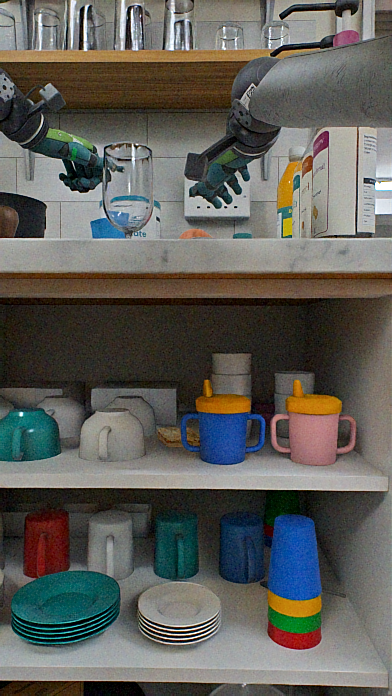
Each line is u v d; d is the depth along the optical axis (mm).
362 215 694
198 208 1138
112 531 868
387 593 644
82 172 901
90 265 566
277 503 999
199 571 904
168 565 875
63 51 979
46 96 697
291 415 702
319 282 620
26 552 889
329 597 818
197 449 712
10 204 882
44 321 1177
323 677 642
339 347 870
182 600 750
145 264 564
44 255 566
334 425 689
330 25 1164
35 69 1007
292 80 474
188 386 1173
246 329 1168
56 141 806
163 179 1179
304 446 687
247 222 1177
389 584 636
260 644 694
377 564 680
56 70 1010
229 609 781
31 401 996
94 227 927
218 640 703
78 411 894
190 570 882
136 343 1174
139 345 1174
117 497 1182
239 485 639
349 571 811
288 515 736
